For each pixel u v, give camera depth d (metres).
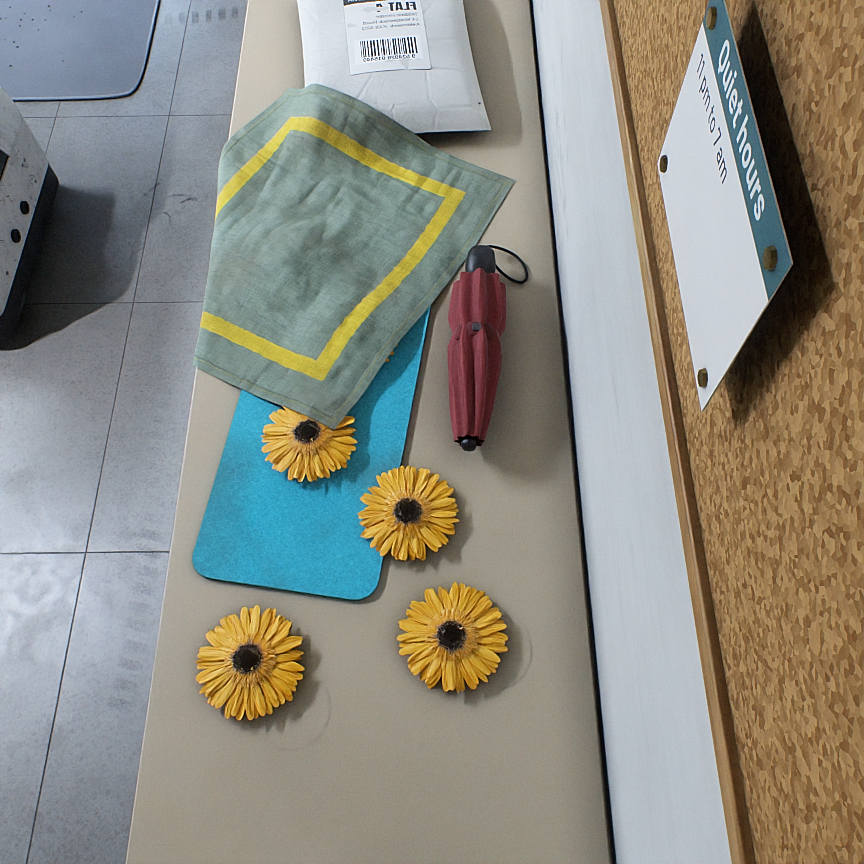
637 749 0.588
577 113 0.800
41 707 1.485
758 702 0.342
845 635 0.268
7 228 1.758
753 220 0.302
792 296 0.305
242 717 0.714
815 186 0.285
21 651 1.531
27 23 2.317
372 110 0.985
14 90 2.195
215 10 2.349
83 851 1.379
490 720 0.711
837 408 0.271
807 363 0.293
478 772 0.692
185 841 0.671
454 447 0.830
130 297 1.895
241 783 0.690
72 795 1.418
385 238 0.951
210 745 0.704
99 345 1.836
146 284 1.912
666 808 0.514
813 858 0.293
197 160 2.087
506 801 0.682
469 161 1.006
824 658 0.283
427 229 0.957
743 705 0.359
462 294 0.853
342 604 0.758
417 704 0.718
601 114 0.686
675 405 0.447
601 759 0.698
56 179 1.982
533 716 0.712
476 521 0.794
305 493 0.804
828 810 0.281
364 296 0.897
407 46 1.026
